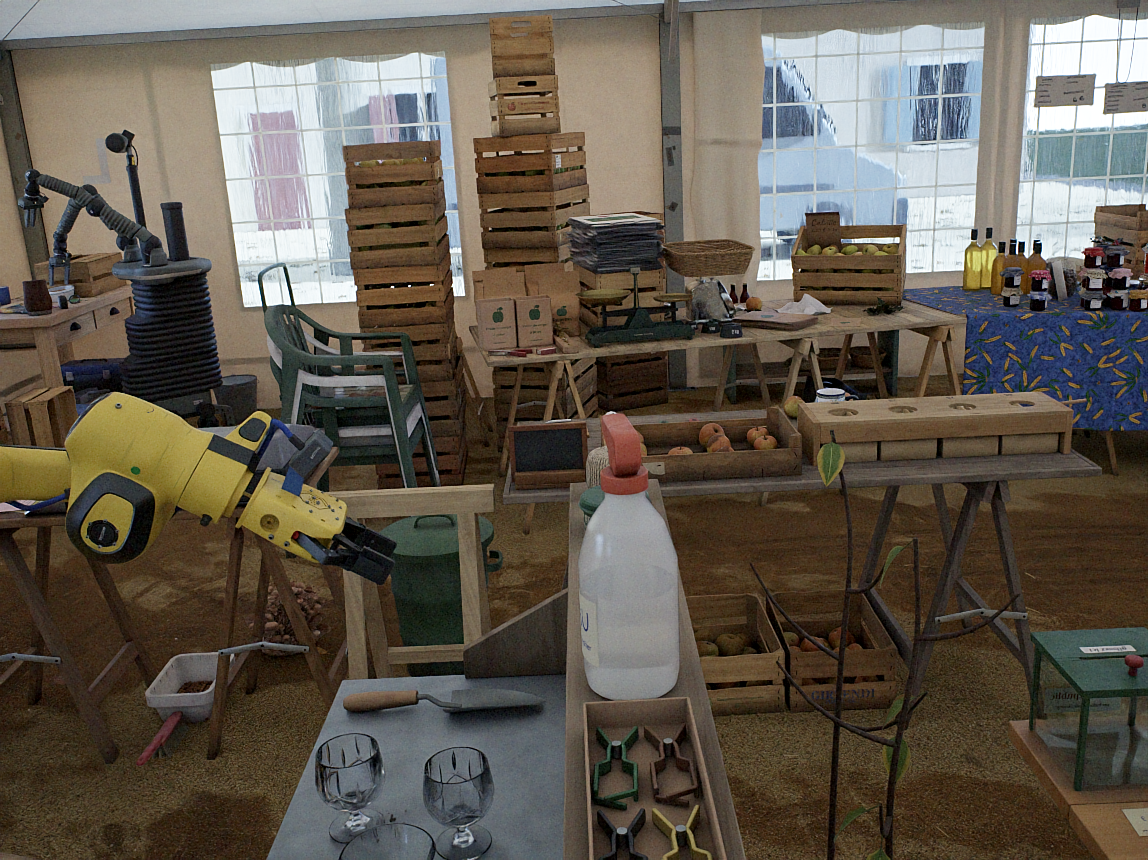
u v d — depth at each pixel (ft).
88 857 8.294
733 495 15.528
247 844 8.347
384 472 16.283
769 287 21.421
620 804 2.677
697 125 20.412
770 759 9.086
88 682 11.046
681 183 20.650
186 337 18.627
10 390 20.311
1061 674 4.569
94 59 20.194
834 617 11.591
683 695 3.226
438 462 16.282
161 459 3.586
